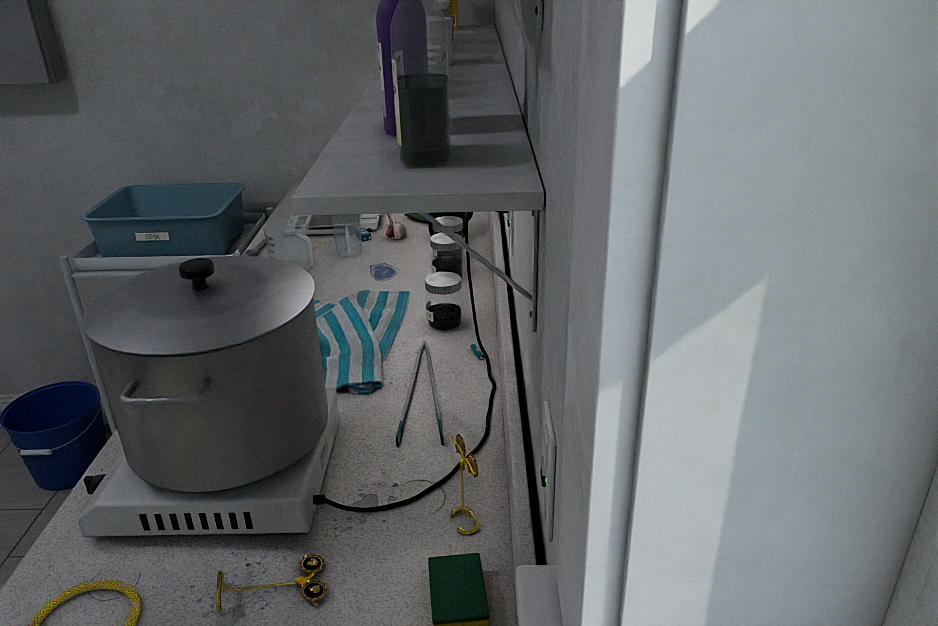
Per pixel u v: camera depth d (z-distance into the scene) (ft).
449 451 3.464
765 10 0.745
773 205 0.841
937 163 0.818
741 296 0.894
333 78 7.036
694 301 0.897
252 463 2.815
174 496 2.886
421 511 3.104
